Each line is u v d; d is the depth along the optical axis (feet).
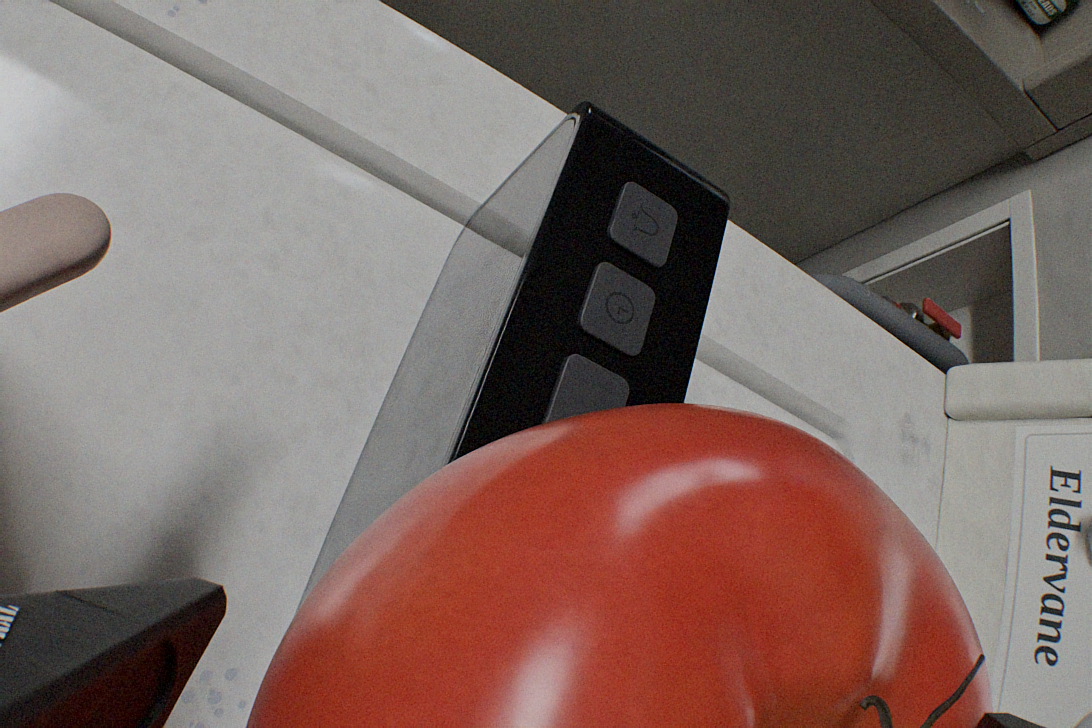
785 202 2.482
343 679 0.170
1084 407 0.908
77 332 0.542
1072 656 0.764
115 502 0.523
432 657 0.165
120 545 0.516
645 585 0.178
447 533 0.195
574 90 2.331
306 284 0.649
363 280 0.676
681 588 0.181
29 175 0.550
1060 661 0.771
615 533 0.188
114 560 0.510
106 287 0.563
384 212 0.708
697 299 0.502
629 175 0.505
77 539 0.500
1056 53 1.862
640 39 2.071
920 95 1.911
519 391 0.418
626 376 0.456
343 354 0.647
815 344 0.948
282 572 0.570
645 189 0.504
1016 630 0.829
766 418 0.254
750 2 1.845
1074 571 0.822
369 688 0.164
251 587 0.555
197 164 0.629
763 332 0.908
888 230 2.361
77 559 0.496
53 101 0.575
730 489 0.207
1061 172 1.776
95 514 0.513
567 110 2.421
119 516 0.521
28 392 0.511
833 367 0.953
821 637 0.191
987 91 1.743
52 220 0.334
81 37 0.603
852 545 0.205
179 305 0.590
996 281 2.104
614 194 0.493
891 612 0.207
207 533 0.551
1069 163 1.760
